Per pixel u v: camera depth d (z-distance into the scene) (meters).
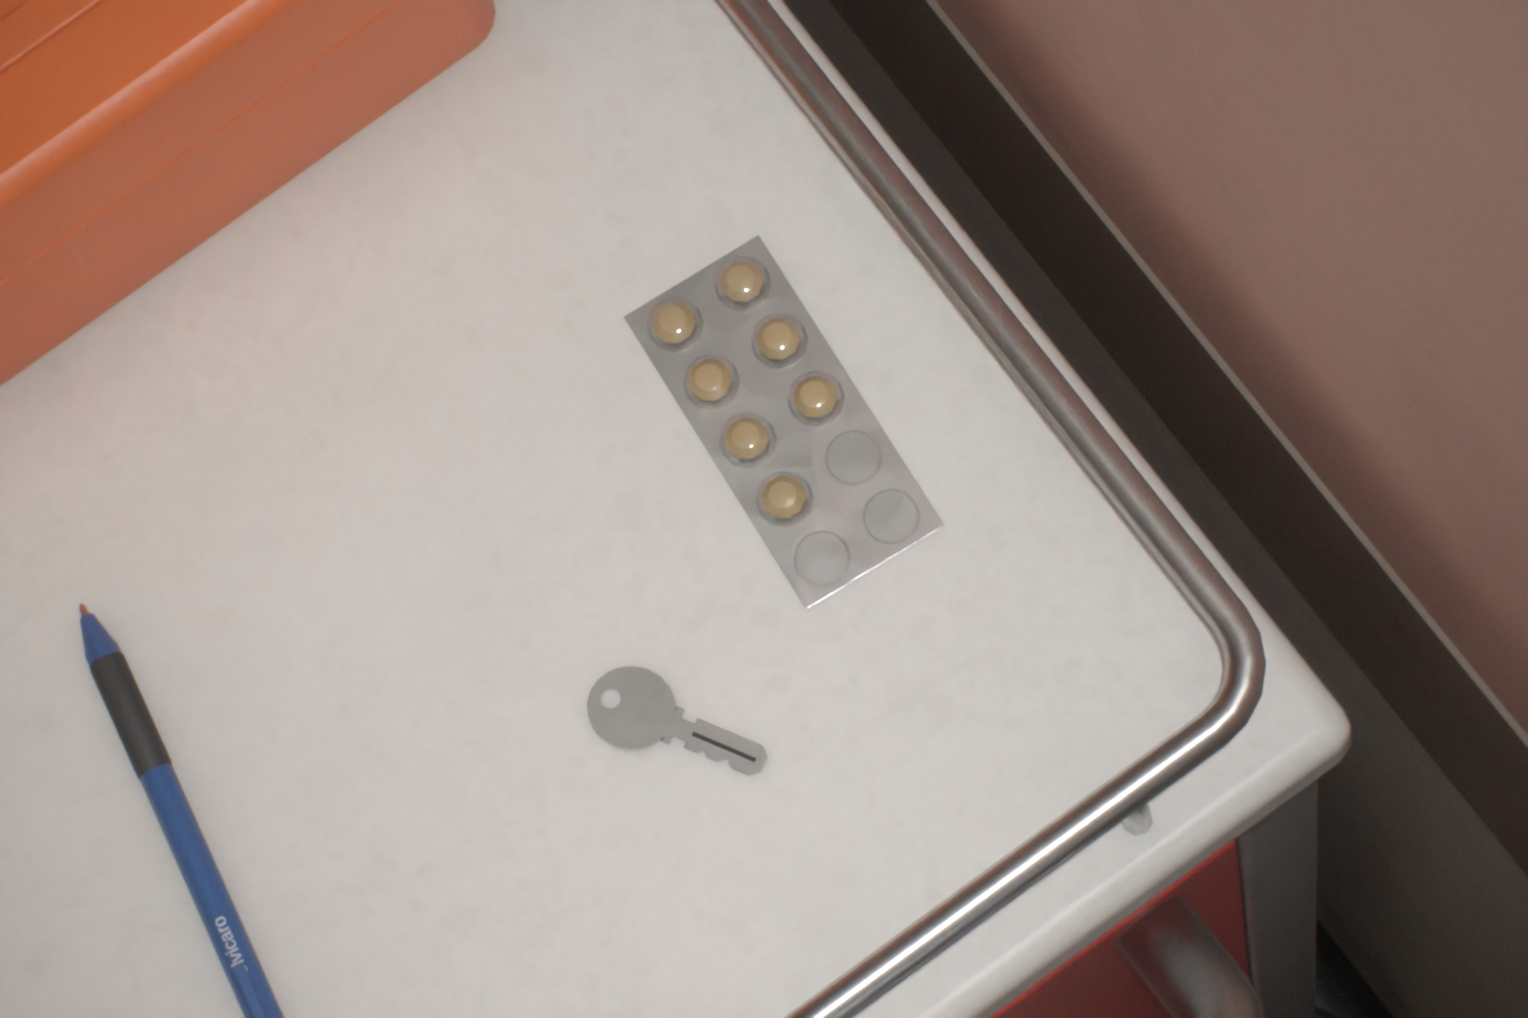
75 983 1.086
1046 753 1.069
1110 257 1.204
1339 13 0.794
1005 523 1.085
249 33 1.042
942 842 1.066
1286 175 0.930
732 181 1.118
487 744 1.088
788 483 1.089
